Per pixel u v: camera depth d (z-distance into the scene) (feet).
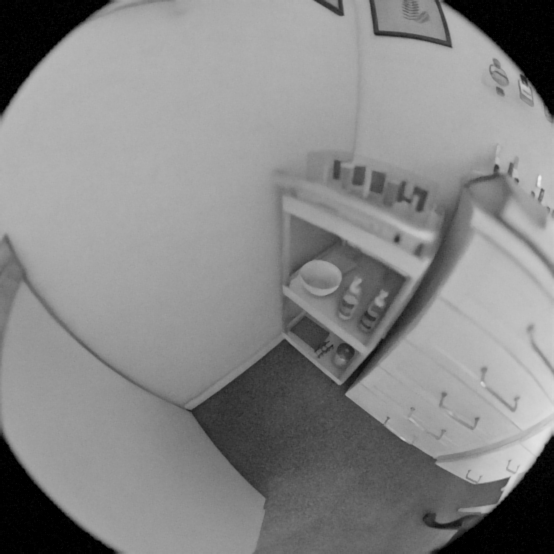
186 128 0.834
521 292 0.392
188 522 0.352
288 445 2.036
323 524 1.014
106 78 0.325
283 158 1.441
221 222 1.379
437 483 0.996
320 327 2.810
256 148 1.228
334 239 2.857
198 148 0.960
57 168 0.414
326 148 1.710
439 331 0.907
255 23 0.522
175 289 1.368
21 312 0.320
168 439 1.117
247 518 0.735
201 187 1.123
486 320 0.610
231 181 1.252
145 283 1.154
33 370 0.270
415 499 0.938
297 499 1.397
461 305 0.730
